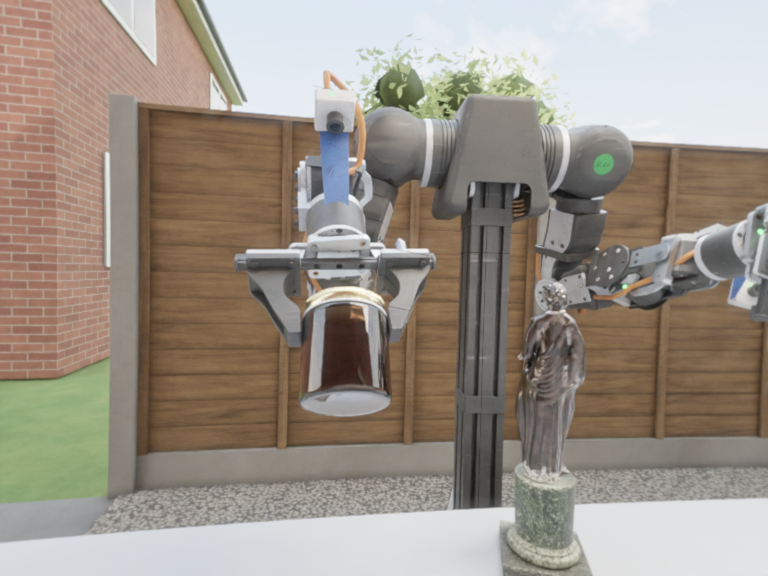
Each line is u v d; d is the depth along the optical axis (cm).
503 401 67.0
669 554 42.9
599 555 42.2
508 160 62.6
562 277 72.5
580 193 67.0
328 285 58.6
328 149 42.1
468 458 67.1
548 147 64.1
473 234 65.7
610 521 48.0
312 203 42.2
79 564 39.4
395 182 64.7
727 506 52.4
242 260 37.9
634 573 40.0
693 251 54.7
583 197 68.1
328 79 42.6
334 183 41.4
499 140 62.3
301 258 38.8
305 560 40.1
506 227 66.0
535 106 62.7
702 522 48.8
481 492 67.5
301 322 33.8
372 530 44.8
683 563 41.7
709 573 40.6
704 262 51.6
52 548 41.5
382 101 294.0
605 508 50.6
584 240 71.2
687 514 50.2
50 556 40.4
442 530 45.1
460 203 62.3
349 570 38.9
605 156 64.3
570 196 71.3
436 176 64.9
